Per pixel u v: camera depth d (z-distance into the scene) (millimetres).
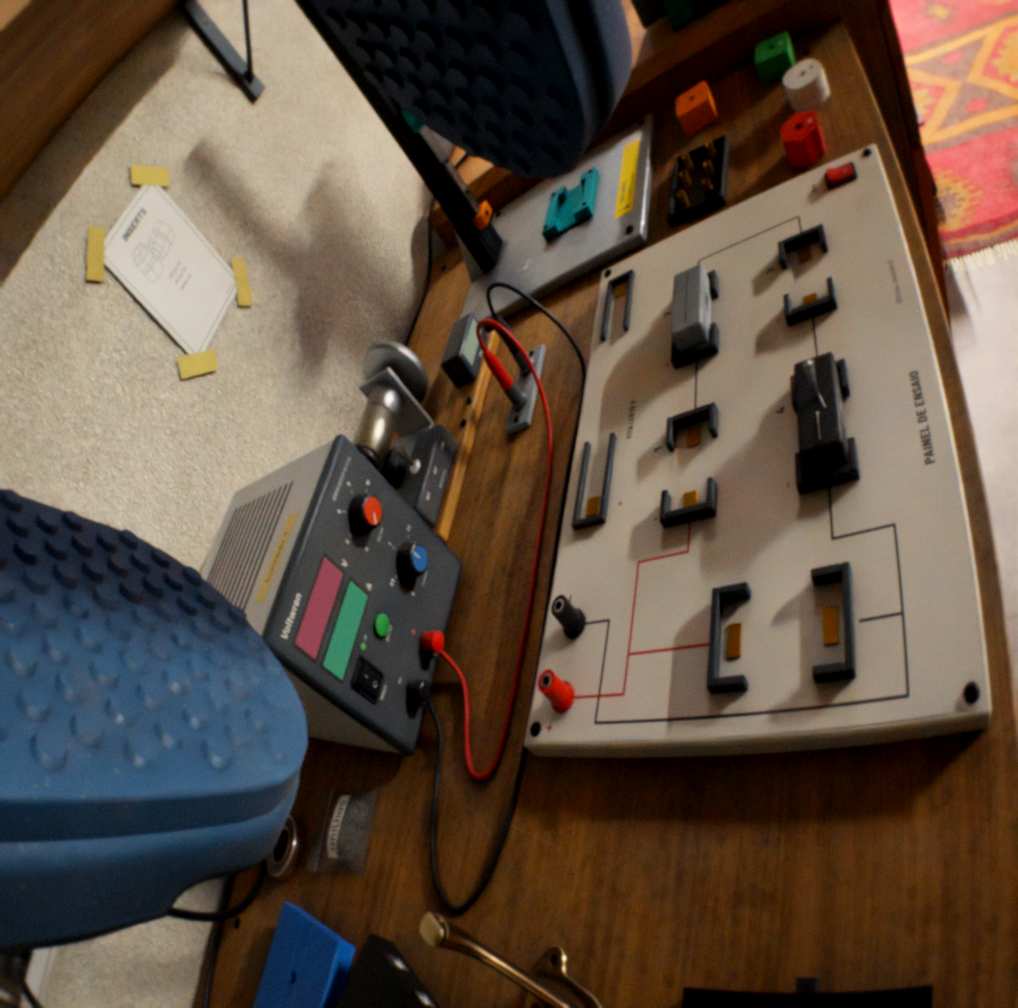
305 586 391
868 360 319
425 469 557
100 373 523
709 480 356
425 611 471
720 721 292
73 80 443
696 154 562
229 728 54
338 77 827
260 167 702
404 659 449
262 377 675
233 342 649
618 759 340
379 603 437
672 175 584
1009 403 1019
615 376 473
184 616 65
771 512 325
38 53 330
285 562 396
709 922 262
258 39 716
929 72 1552
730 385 387
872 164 379
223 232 652
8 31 262
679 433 400
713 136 567
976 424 1064
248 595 416
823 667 259
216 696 56
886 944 203
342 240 798
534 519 487
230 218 661
